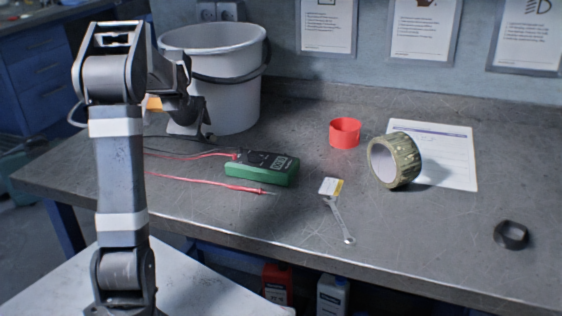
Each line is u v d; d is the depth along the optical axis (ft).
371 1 3.609
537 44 3.276
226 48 3.149
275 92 4.338
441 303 3.793
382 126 3.649
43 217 7.368
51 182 3.096
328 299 4.512
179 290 2.268
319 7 3.788
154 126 3.843
